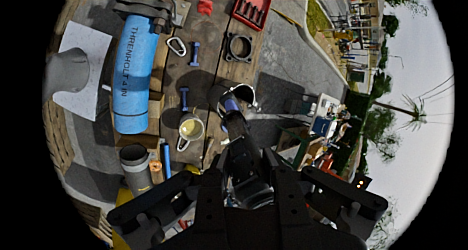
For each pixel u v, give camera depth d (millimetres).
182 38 473
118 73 203
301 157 1703
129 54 208
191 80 546
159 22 218
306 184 60
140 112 269
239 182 86
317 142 1849
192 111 581
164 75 467
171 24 330
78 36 169
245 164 101
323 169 4484
